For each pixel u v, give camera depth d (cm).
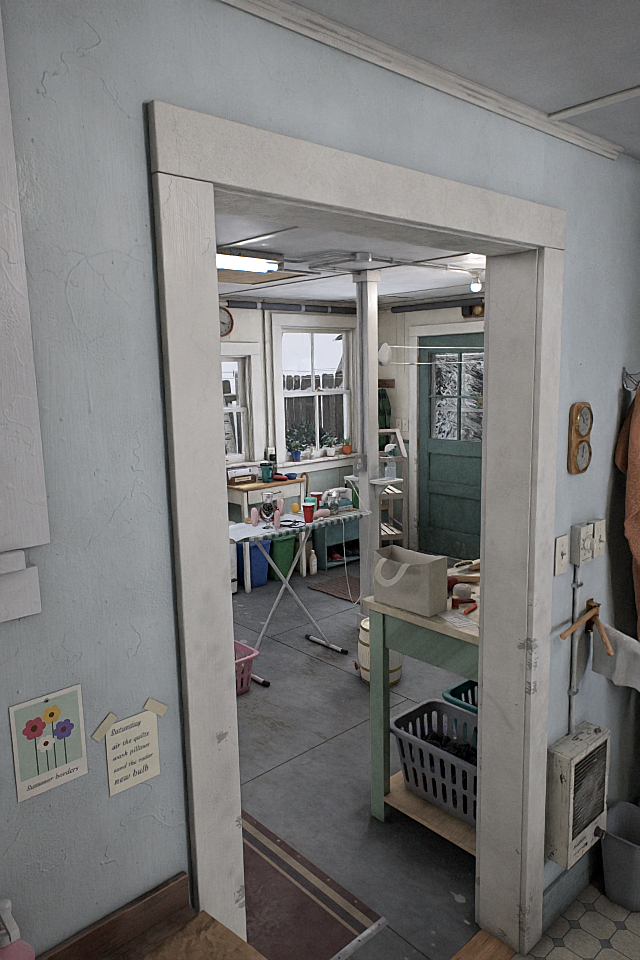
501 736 204.8
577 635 211.9
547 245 176.3
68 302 97.5
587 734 217.1
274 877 243.6
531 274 178.9
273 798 288.7
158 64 102.8
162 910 117.8
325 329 640.9
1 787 98.5
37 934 104.7
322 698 374.6
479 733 211.5
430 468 647.2
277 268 361.9
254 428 585.3
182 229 106.1
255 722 350.9
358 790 292.8
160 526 111.3
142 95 101.7
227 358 570.9
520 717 199.0
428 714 288.1
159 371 108.2
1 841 99.4
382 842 260.7
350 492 438.2
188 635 114.8
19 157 91.2
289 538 579.4
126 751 111.3
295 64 119.6
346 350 662.0
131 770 112.3
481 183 158.5
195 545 113.9
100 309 100.7
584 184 189.3
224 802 124.0
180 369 108.5
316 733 339.0
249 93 114.0
